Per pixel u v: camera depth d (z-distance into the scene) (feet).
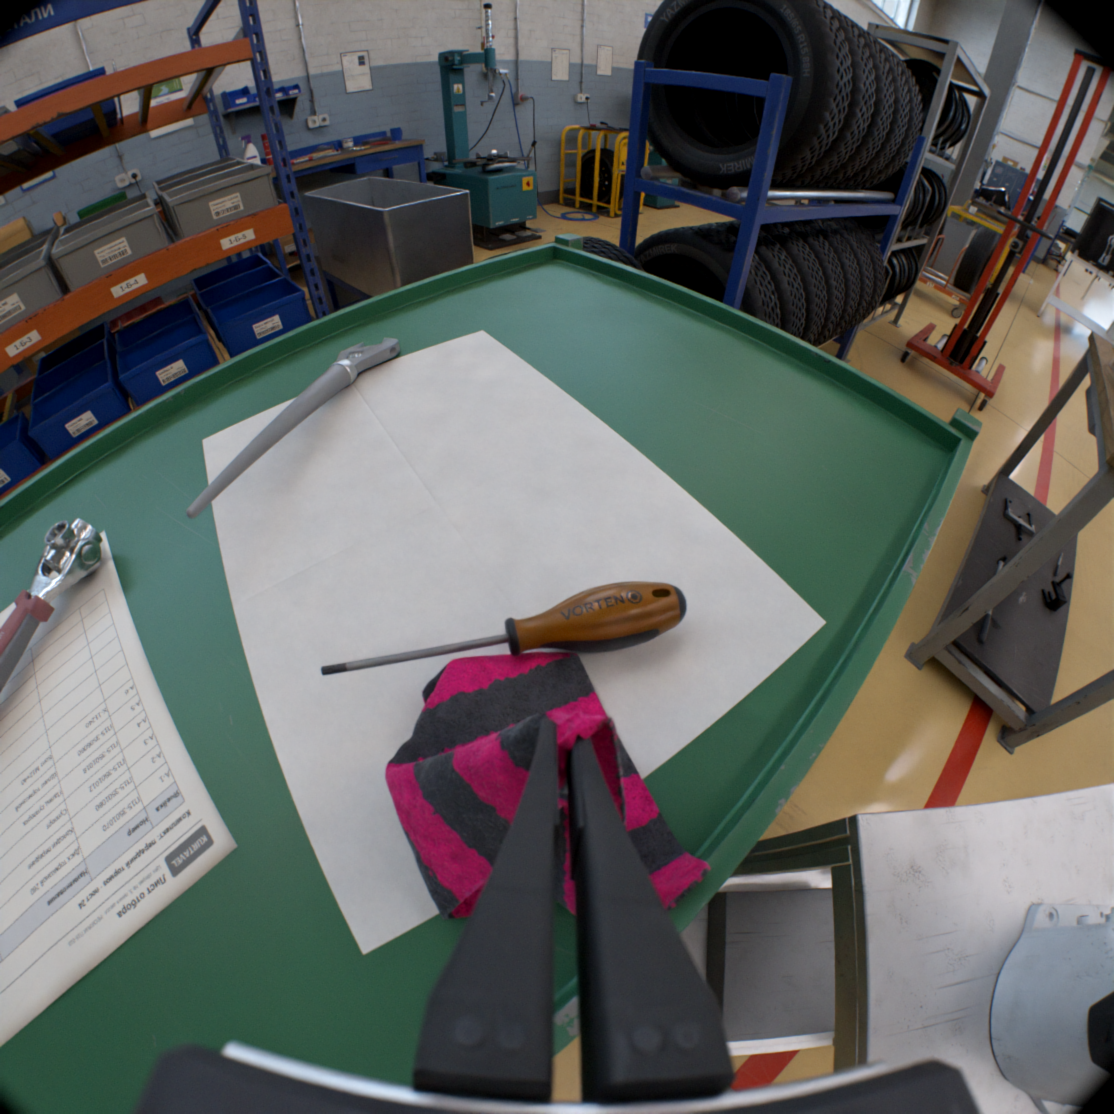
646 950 0.210
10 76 3.388
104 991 0.429
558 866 0.535
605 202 13.023
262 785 0.662
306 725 0.726
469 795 0.535
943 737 3.510
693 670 0.792
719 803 0.658
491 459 1.107
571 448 1.131
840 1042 0.792
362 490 1.050
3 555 0.947
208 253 3.291
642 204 14.156
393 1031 0.465
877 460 1.147
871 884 0.930
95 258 2.671
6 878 0.492
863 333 8.436
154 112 3.468
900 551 0.953
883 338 8.402
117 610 0.849
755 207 3.146
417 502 1.025
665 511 1.010
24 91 3.762
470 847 0.540
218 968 0.488
